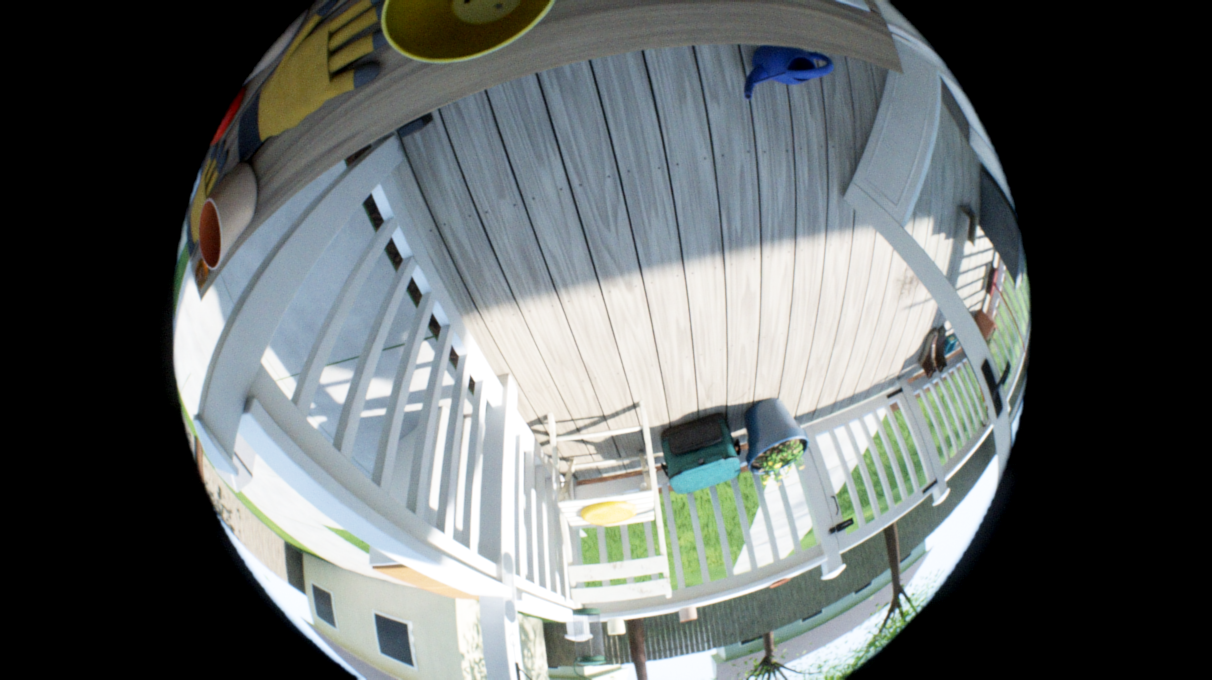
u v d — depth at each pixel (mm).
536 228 1230
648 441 1742
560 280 1364
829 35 193
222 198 157
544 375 1659
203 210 141
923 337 1812
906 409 1853
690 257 1345
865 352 1798
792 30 198
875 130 969
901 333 1743
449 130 984
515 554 1251
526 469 1676
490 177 1101
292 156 221
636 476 2157
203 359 1405
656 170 1135
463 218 1177
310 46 141
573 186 1150
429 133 978
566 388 1722
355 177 745
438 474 1497
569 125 1023
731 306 1502
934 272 757
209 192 176
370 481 645
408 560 687
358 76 187
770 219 1263
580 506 1554
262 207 241
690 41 215
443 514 897
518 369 1624
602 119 1019
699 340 1604
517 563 1222
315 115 205
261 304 418
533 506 1545
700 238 1299
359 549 3851
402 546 605
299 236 538
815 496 1730
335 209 664
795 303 1520
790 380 1852
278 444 376
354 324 1396
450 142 1018
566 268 1336
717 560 4217
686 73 932
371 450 2008
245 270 1115
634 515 1612
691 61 905
